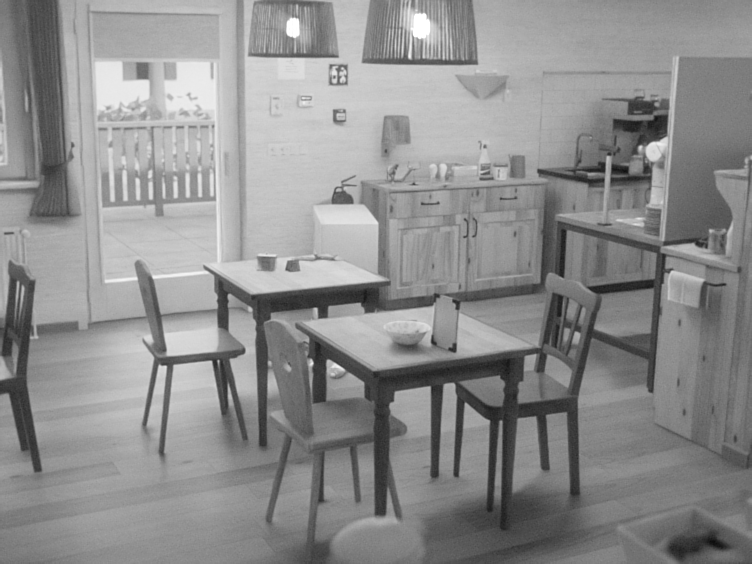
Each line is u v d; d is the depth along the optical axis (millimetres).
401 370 3587
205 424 5089
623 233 5700
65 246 6541
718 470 4626
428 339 3920
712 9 8532
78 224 6549
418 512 4170
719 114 5425
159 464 4603
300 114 7077
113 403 5362
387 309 7301
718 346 4751
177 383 5688
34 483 4389
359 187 7396
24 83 6360
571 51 7983
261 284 4763
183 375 5824
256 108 6925
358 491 4235
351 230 6307
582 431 5068
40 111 6221
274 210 7136
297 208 7211
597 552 3863
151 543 3882
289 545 3882
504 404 3915
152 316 4727
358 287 4815
